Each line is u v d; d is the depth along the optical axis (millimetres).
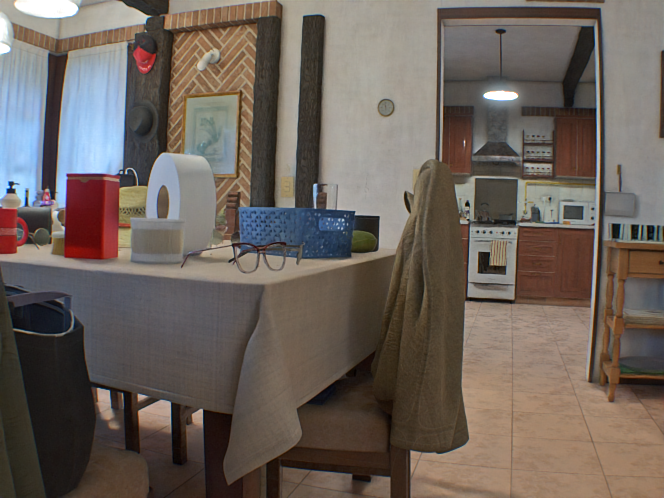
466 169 6883
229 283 837
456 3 3350
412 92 3446
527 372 3413
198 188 1231
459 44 5690
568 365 3578
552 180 6881
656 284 3040
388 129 3495
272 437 778
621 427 2380
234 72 3781
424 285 1072
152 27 3858
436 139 3396
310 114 3559
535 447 2199
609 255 3043
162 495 1694
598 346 3147
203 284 851
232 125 3778
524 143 6858
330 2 3588
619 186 3061
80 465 758
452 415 1121
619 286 2747
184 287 862
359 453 1211
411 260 1109
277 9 3609
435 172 1118
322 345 1086
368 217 1765
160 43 3820
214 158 3823
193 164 1257
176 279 864
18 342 676
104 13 4137
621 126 3083
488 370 3466
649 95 3026
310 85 3554
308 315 1003
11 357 556
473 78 7039
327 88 3605
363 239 1663
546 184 6904
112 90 4151
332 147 3603
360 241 1660
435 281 1060
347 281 1235
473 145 7172
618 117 3087
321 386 1089
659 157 3020
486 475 1946
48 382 705
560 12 3153
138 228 1080
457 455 2137
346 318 1238
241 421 796
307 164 3572
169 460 1971
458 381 1129
